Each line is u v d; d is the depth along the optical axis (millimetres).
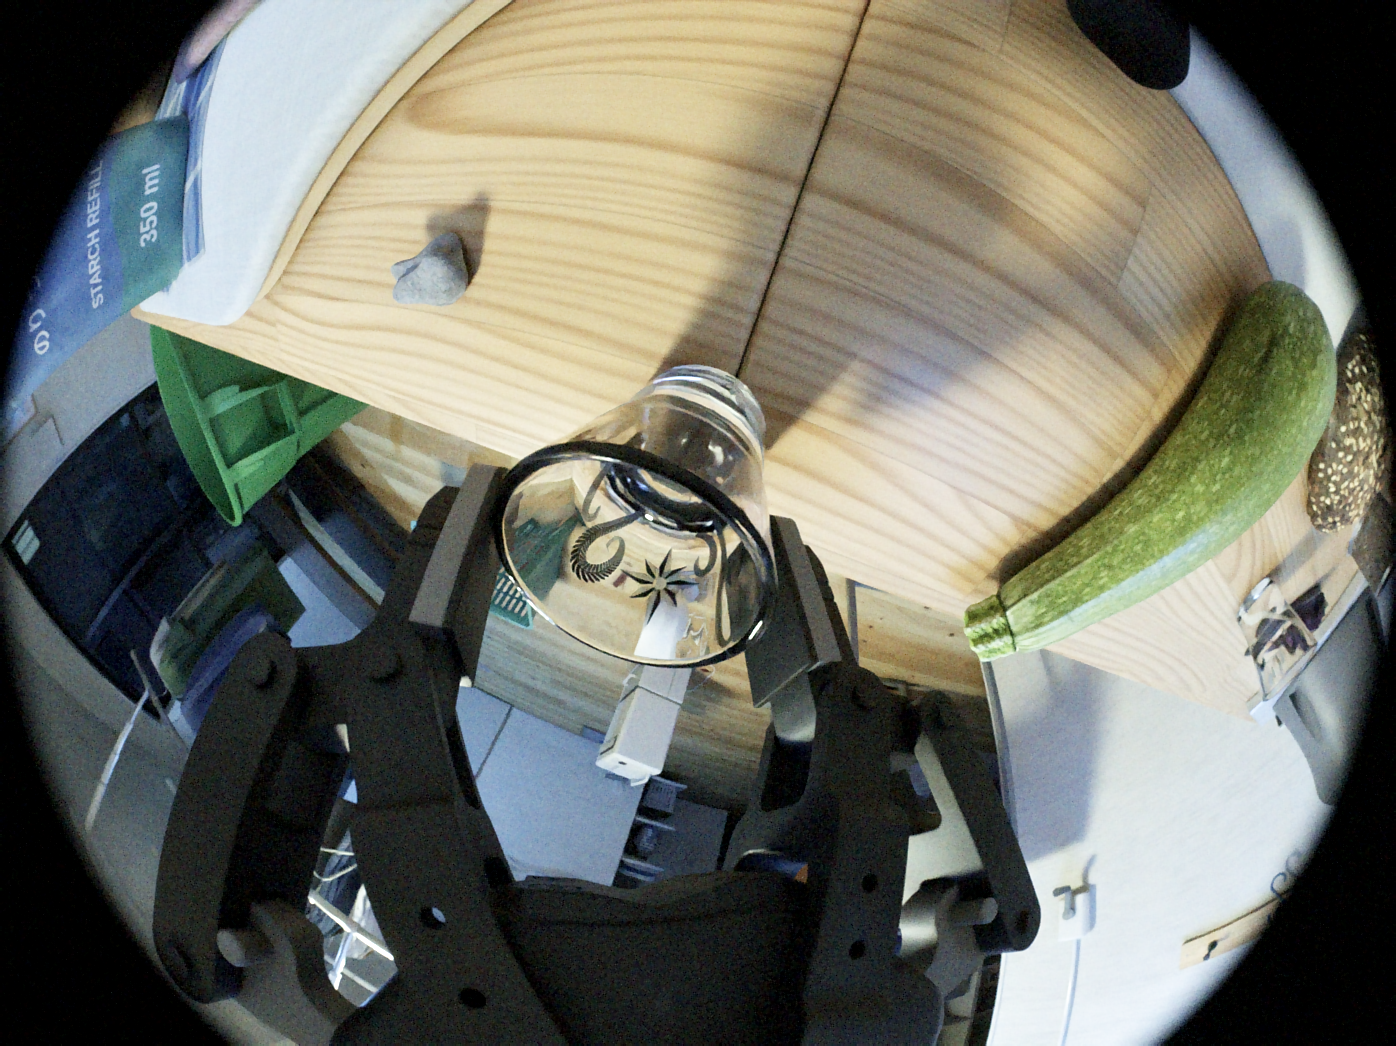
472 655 59
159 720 711
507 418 124
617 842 2358
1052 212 50
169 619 498
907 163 57
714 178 70
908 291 76
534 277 93
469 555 55
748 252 80
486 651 2325
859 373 91
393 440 1356
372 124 53
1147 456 73
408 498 1557
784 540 81
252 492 573
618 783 2695
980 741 1793
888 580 129
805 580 75
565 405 116
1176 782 302
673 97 58
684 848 3200
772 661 73
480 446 1265
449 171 73
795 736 64
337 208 79
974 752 55
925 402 91
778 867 53
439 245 81
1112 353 63
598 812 2501
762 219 74
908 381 89
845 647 71
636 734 1448
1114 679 639
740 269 83
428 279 85
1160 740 408
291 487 1584
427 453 1350
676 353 99
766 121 59
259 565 827
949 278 70
